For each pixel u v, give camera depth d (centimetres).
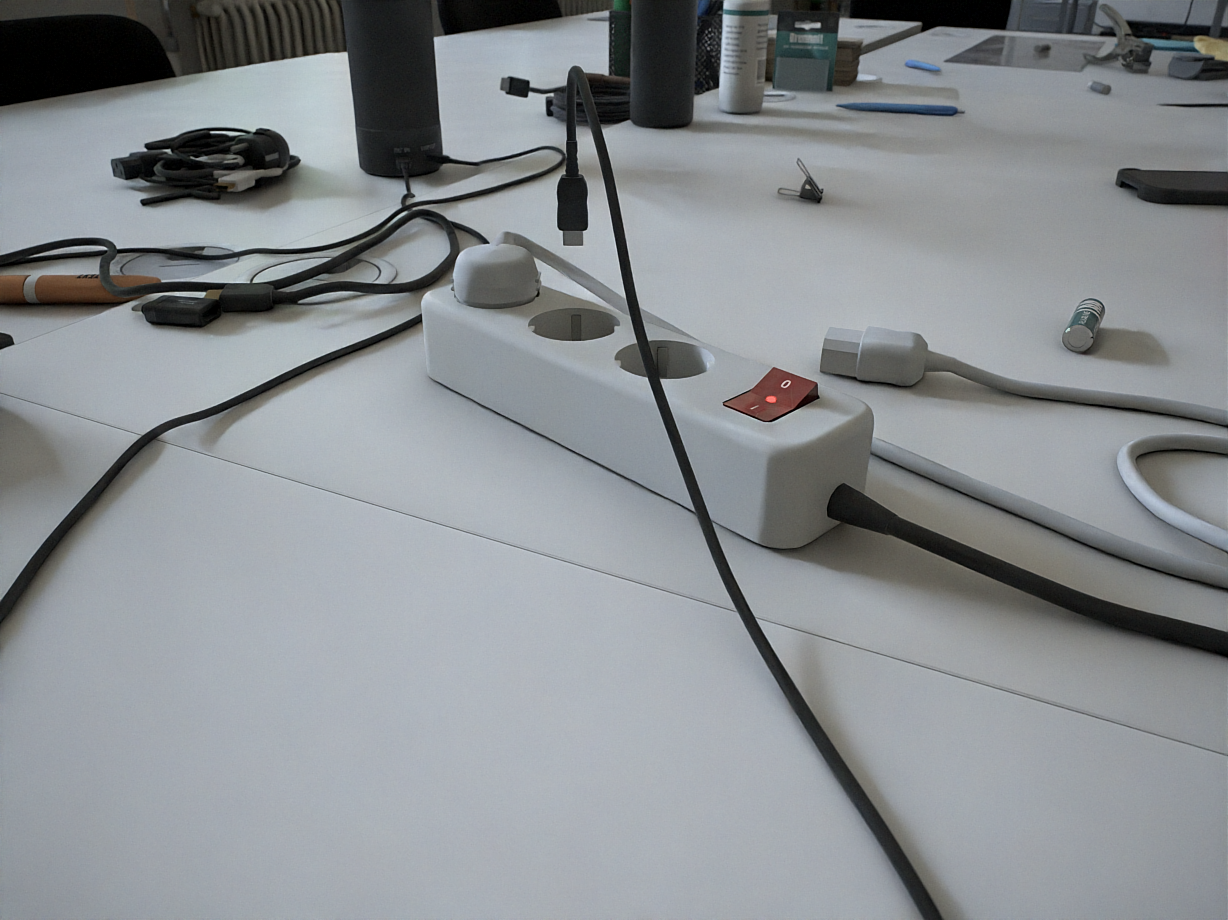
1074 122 108.7
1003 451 40.6
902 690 26.8
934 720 25.8
